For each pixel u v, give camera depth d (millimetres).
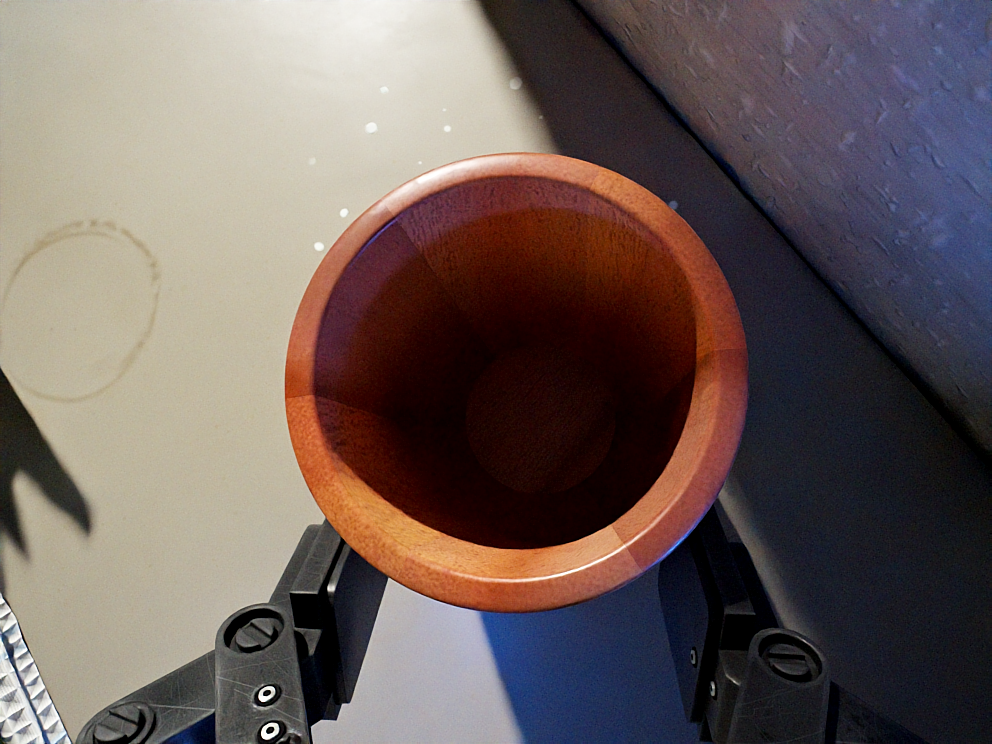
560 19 233
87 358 232
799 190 194
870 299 198
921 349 191
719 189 216
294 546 212
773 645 108
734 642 111
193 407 224
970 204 141
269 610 112
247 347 225
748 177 214
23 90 254
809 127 171
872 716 100
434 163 229
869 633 189
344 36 242
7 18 261
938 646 186
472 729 196
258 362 224
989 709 182
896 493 194
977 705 182
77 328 234
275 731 91
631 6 210
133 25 253
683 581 130
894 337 200
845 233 187
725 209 214
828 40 146
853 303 208
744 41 172
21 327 237
